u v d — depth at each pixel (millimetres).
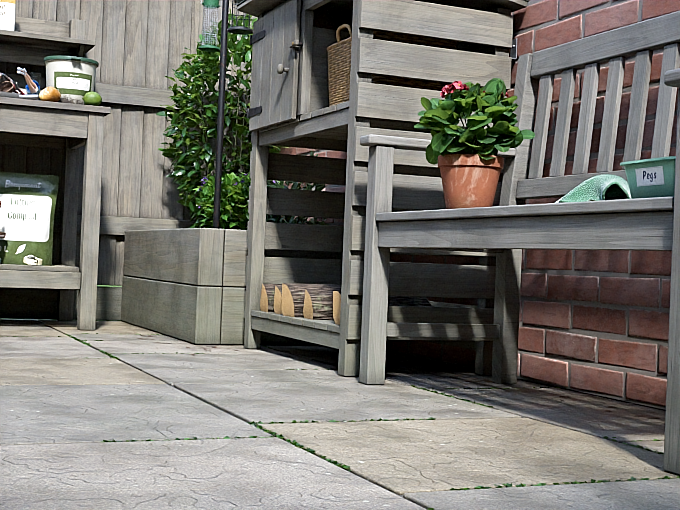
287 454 1686
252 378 2722
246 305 3603
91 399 2217
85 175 4119
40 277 4062
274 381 2676
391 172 2698
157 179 4835
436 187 2932
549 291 2863
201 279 3659
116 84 4758
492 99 2455
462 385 2763
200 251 3657
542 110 2788
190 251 3756
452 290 2955
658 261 2472
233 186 4107
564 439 1953
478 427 2055
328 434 1899
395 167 3627
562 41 2856
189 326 3721
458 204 2494
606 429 2094
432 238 2422
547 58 2789
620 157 2613
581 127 2621
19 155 4596
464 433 1975
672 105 2335
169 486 1419
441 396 2511
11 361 2885
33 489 1368
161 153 4839
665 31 2372
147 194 4823
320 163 3718
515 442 1897
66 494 1348
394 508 1346
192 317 3691
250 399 2318
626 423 2188
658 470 1684
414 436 1917
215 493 1389
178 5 4870
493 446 1845
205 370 2865
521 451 1806
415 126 2576
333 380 2753
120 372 2731
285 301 3321
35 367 2764
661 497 1478
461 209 2289
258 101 3519
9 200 4202
